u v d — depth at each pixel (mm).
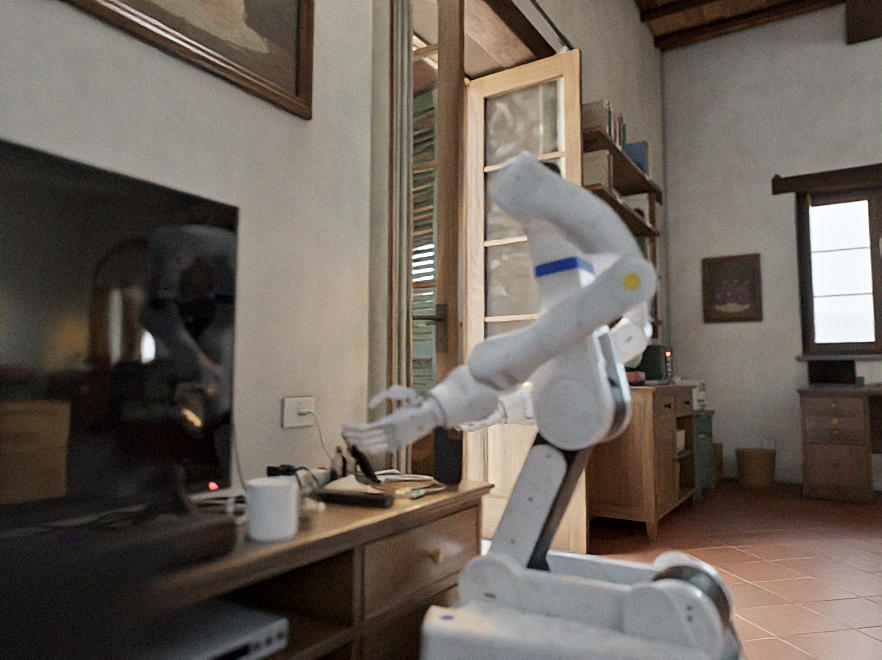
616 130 3749
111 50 1334
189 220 1176
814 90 5222
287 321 1733
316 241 1844
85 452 997
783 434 5163
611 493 3362
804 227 5328
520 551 1307
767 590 2506
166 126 1438
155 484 1096
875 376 4862
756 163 5417
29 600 66
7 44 1164
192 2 1503
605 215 1111
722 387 5432
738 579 2639
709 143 5633
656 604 1105
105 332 1032
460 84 2111
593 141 3540
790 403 5152
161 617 83
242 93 1631
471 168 3474
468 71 3477
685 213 5700
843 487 4361
